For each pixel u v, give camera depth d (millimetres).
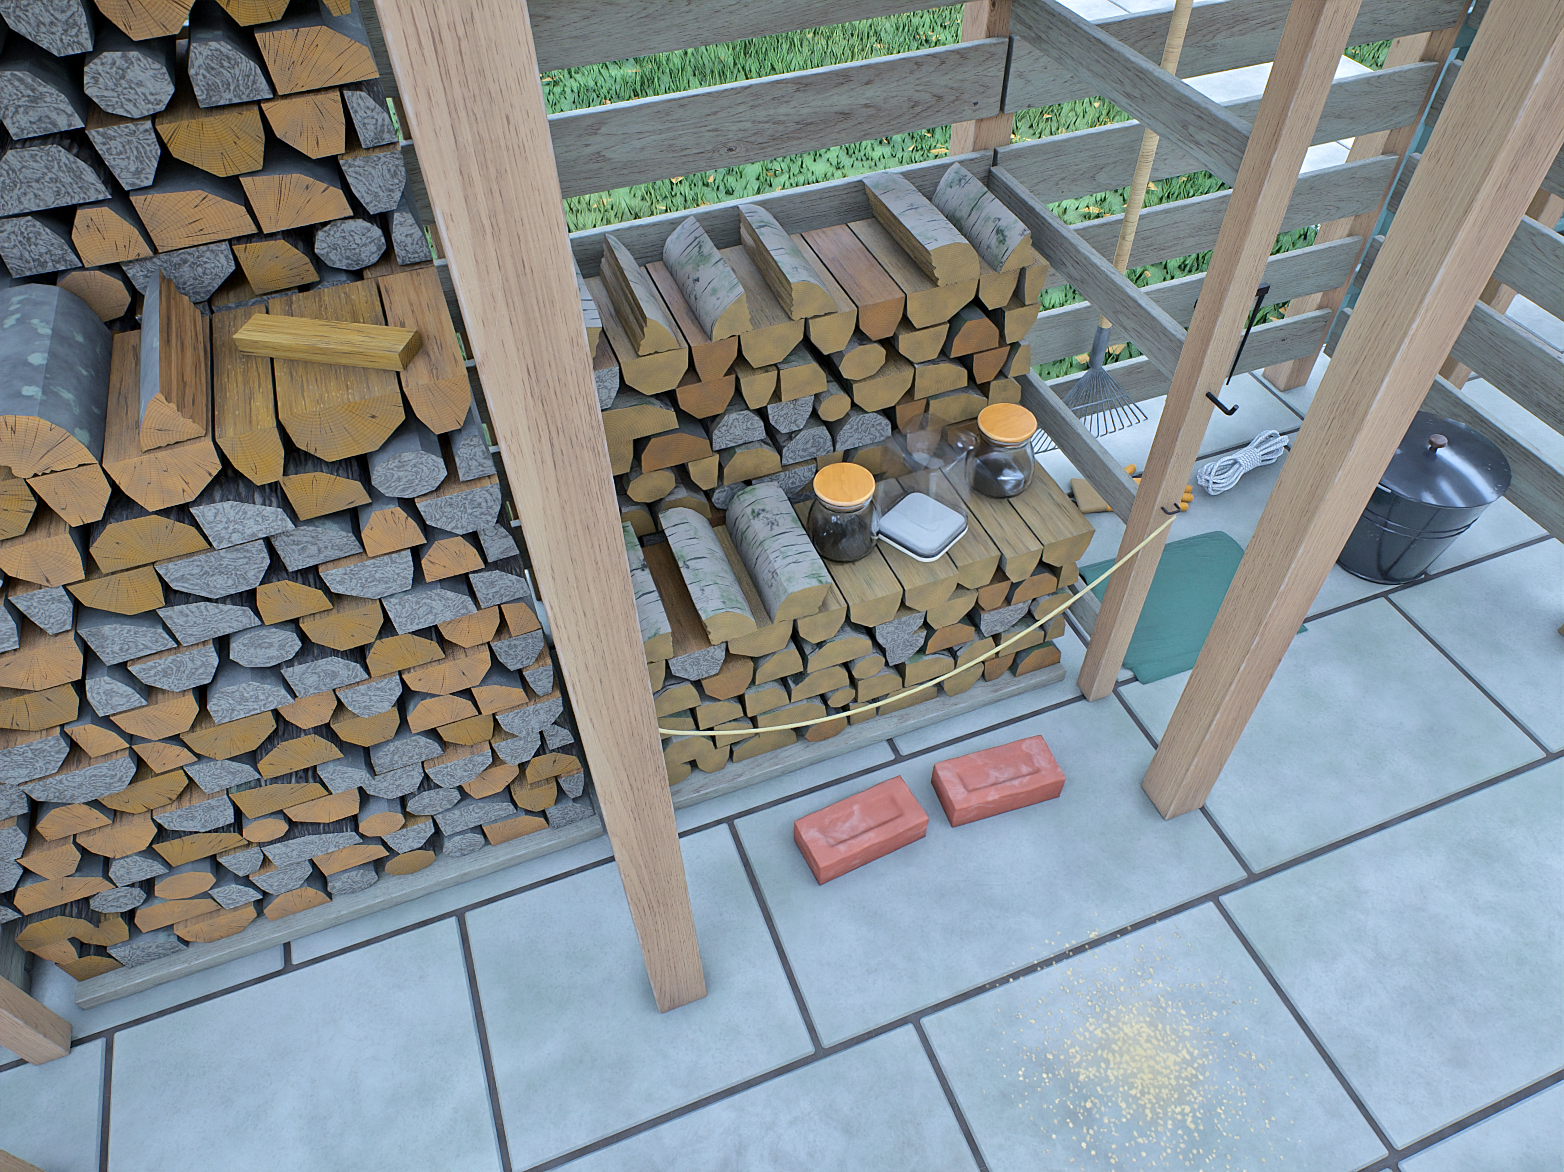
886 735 1981
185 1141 1544
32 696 1251
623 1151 1525
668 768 1848
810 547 1682
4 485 1060
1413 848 1827
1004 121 1841
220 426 1109
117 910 1586
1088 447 1819
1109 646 1918
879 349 1711
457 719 1553
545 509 850
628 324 1580
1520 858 1811
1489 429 2230
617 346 1573
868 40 4274
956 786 1852
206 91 1122
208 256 1239
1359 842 1837
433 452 1214
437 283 1291
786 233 1729
